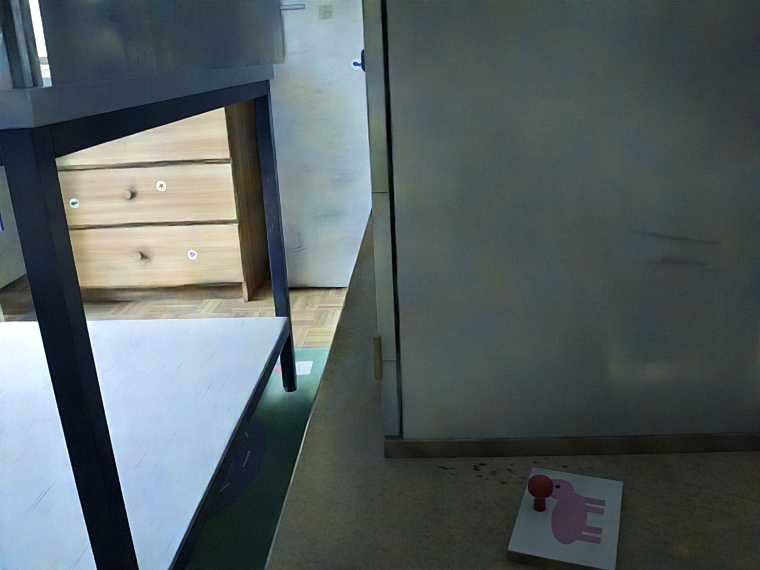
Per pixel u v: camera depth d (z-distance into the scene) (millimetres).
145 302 2602
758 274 330
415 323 348
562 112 310
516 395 359
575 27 298
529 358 351
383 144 320
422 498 341
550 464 363
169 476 1101
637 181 319
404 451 373
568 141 314
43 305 659
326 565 298
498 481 351
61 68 595
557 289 338
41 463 1149
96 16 677
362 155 2471
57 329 667
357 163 2483
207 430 1235
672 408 356
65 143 664
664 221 324
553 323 344
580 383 354
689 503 325
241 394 1364
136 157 2372
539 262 334
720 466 352
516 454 370
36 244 638
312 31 2344
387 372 359
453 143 317
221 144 2342
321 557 303
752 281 331
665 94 305
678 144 312
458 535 313
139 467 1129
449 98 311
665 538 303
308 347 2134
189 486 1073
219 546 1261
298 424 1668
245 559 1221
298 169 2509
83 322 692
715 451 364
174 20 907
